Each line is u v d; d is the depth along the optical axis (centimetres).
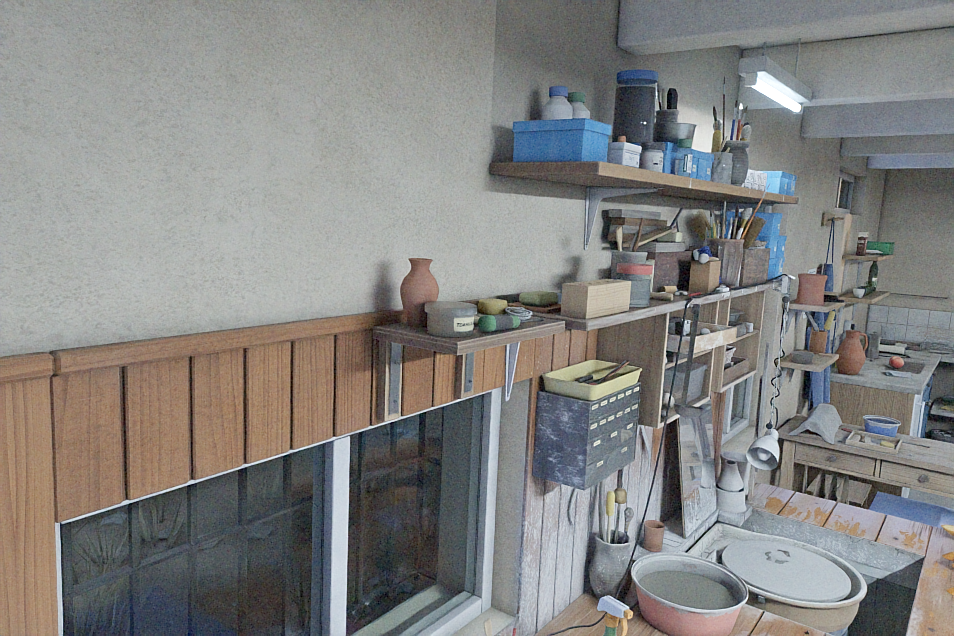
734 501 280.9
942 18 158.9
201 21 96.5
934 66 243.3
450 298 148.2
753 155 308.7
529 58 160.8
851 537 267.7
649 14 187.2
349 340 124.3
